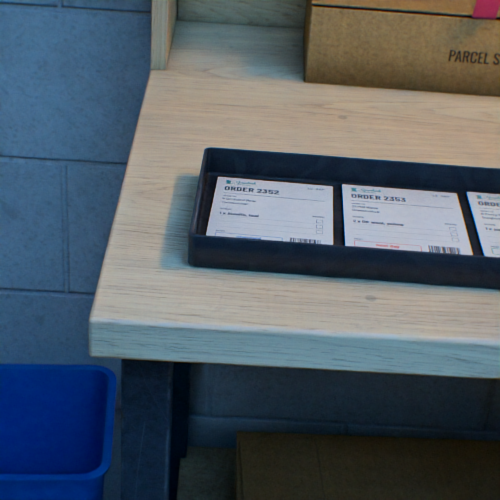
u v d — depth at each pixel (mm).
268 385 1704
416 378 1696
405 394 1712
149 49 1423
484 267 832
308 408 1727
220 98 1160
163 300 799
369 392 1710
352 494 1477
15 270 1598
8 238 1570
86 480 1398
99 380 1612
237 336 778
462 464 1547
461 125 1136
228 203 931
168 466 903
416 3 1196
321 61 1204
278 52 1302
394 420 1739
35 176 1519
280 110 1140
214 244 832
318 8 1174
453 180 980
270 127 1099
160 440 879
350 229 903
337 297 819
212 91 1176
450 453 1566
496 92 1214
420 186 985
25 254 1584
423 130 1117
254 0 1372
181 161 1014
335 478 1503
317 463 1528
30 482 1403
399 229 909
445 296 830
